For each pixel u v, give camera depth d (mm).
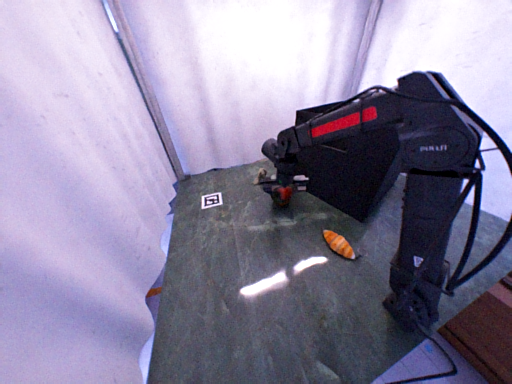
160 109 625
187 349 286
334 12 678
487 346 690
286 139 361
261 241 471
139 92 560
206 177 800
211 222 542
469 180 158
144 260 350
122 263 301
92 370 191
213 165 873
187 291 365
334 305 332
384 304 326
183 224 539
